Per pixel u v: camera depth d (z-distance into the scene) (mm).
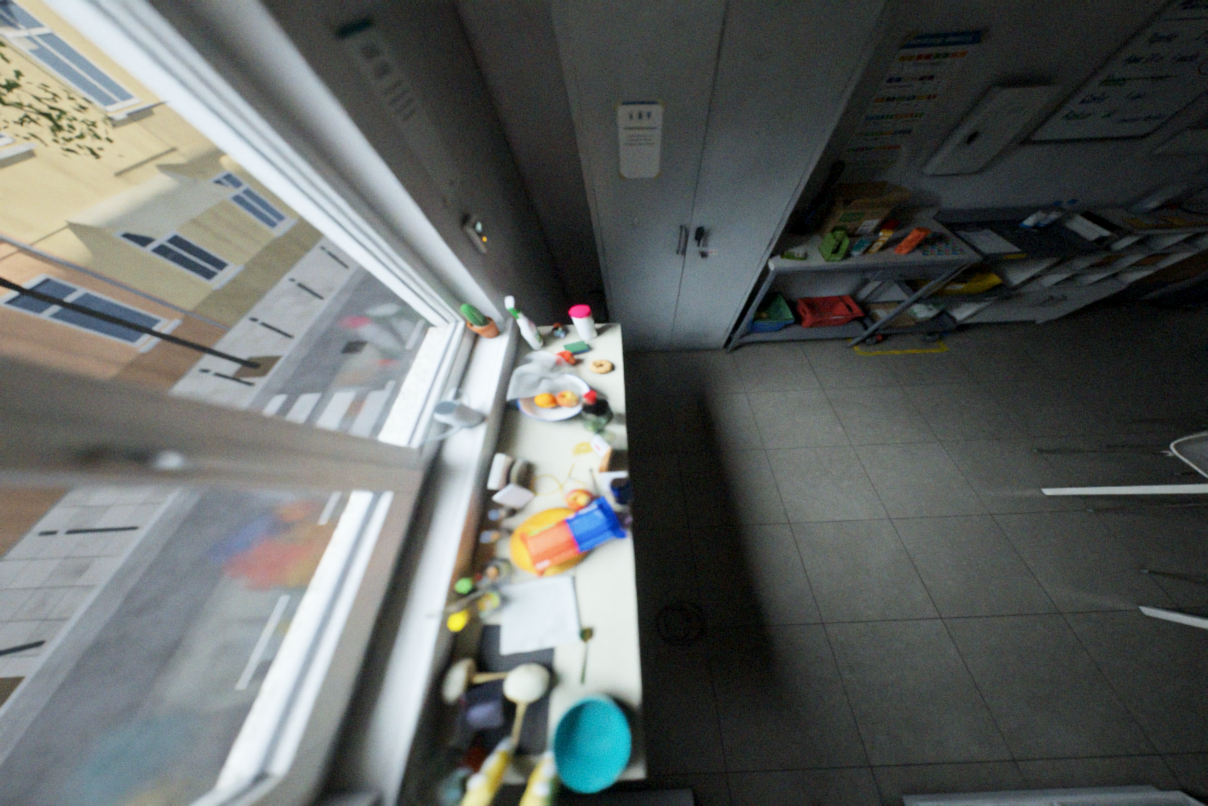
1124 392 1922
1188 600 1317
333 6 472
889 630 1287
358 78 508
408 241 704
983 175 1390
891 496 1599
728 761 1091
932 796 1028
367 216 606
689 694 1193
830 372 2077
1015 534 1481
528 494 784
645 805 1007
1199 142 1272
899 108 1130
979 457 1707
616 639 633
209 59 387
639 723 563
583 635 636
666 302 1662
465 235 813
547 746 548
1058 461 1681
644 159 958
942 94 1097
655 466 1729
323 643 463
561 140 1185
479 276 872
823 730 1128
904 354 2150
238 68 415
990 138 1190
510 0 852
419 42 681
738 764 1086
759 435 1822
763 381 2050
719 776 1072
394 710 497
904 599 1346
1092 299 1984
